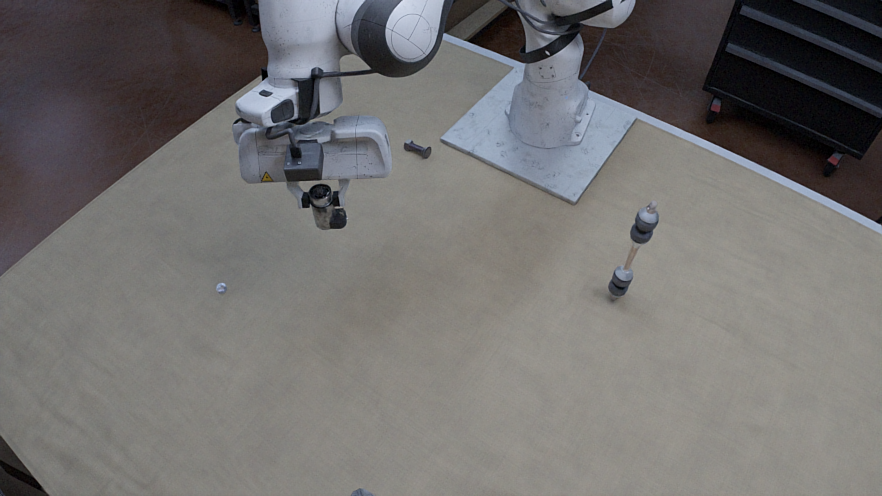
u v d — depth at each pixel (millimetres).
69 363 906
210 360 917
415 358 925
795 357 923
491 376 907
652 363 920
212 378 898
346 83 1353
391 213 1107
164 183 1156
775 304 988
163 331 947
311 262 1037
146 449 824
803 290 1006
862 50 1768
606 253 1054
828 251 1062
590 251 1056
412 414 868
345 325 960
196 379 896
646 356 928
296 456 826
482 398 884
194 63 2613
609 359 925
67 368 900
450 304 986
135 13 2925
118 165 2201
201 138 1238
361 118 739
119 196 1135
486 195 1137
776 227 1097
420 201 1126
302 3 603
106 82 2543
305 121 678
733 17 1978
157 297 988
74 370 899
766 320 968
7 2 3113
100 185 2135
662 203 1130
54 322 953
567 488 801
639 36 2770
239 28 2792
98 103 2447
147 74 2570
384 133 734
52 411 853
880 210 2094
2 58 2721
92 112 2409
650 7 2952
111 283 1005
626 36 2765
